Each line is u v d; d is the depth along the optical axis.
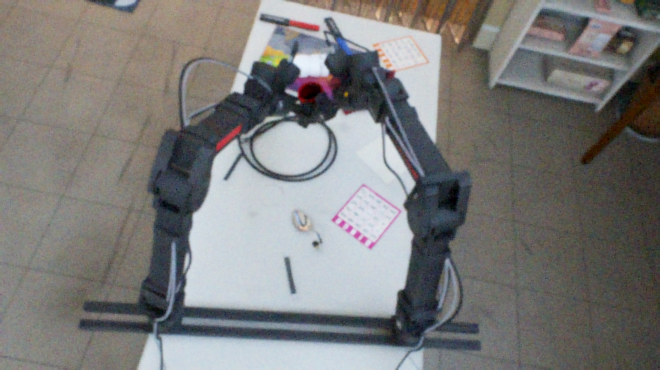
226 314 1.139
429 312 1.049
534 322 2.059
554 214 2.336
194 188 0.850
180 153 0.865
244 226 1.274
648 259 2.286
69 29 2.475
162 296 1.003
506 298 2.094
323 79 1.549
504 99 2.653
